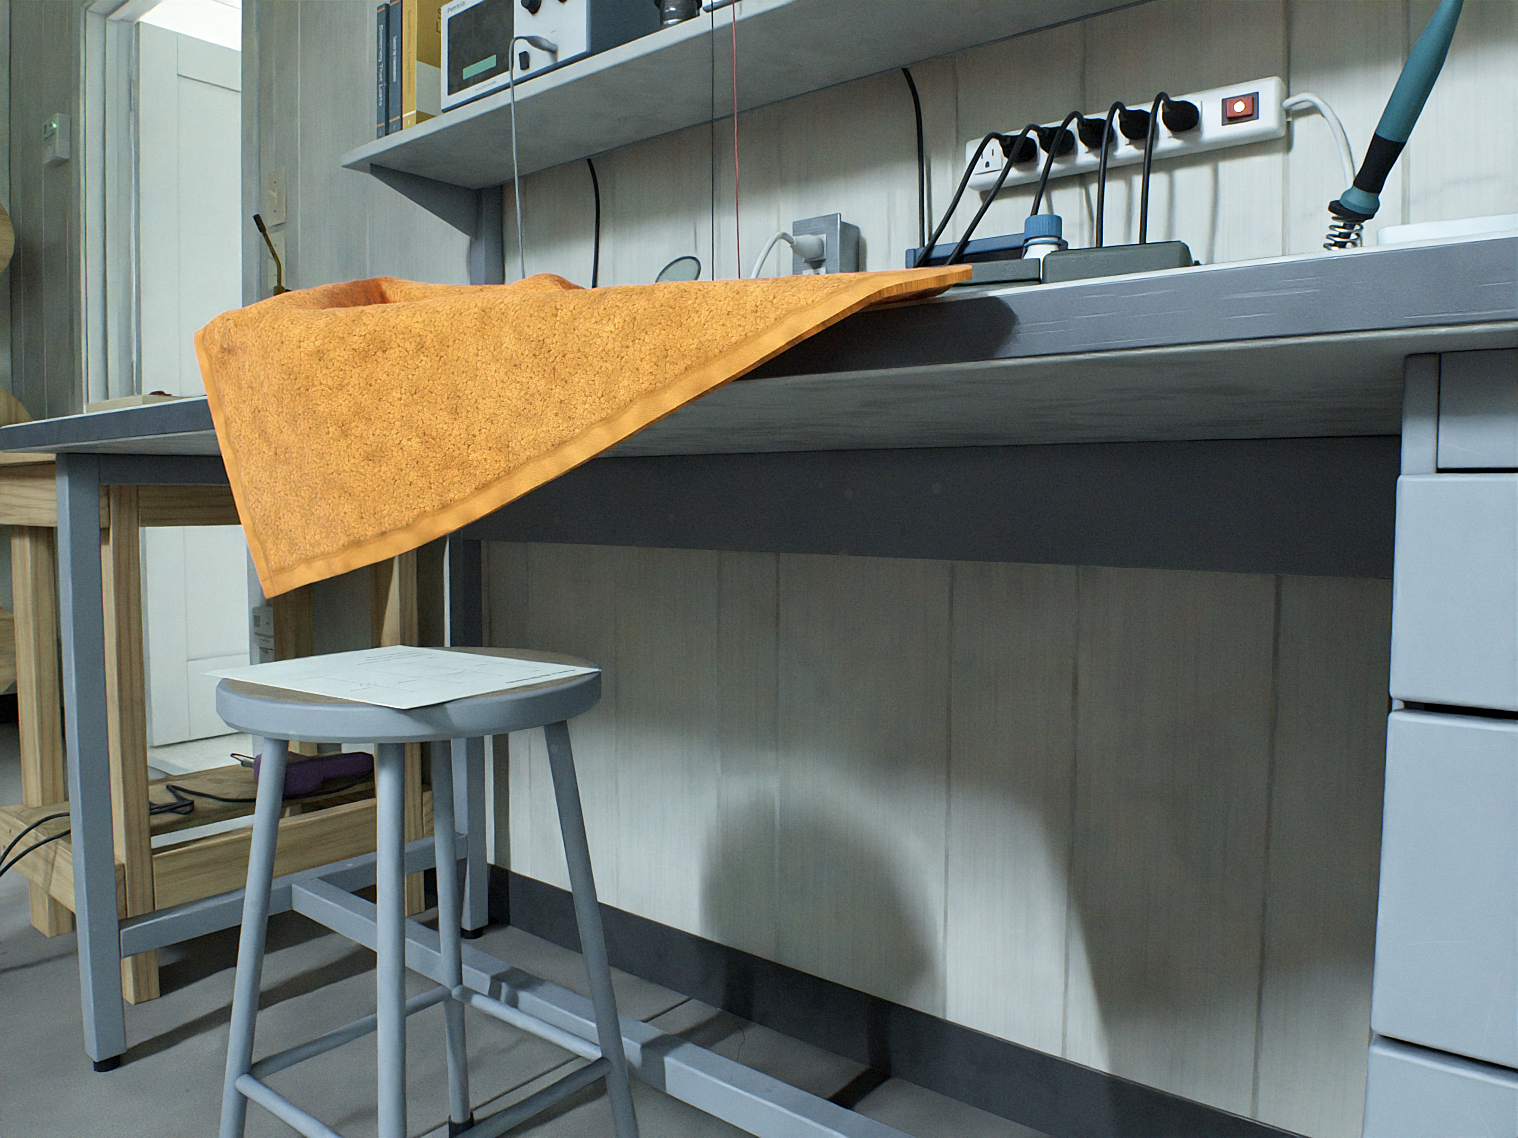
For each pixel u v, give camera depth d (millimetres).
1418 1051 383
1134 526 1023
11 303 3308
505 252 1735
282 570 541
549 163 1570
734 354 434
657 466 1415
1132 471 1022
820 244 1269
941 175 1235
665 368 446
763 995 1453
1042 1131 1201
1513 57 883
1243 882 1058
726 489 1342
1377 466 889
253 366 523
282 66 2167
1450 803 370
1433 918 374
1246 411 657
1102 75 1111
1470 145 908
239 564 3221
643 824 1591
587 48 1236
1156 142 1048
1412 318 345
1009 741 1214
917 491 1171
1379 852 979
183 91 3025
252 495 543
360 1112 1236
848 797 1357
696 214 1473
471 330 483
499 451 479
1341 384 495
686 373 442
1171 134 1036
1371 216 635
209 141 3092
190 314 3075
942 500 1152
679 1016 1484
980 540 1126
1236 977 1065
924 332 460
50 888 1569
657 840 1574
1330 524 914
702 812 1515
